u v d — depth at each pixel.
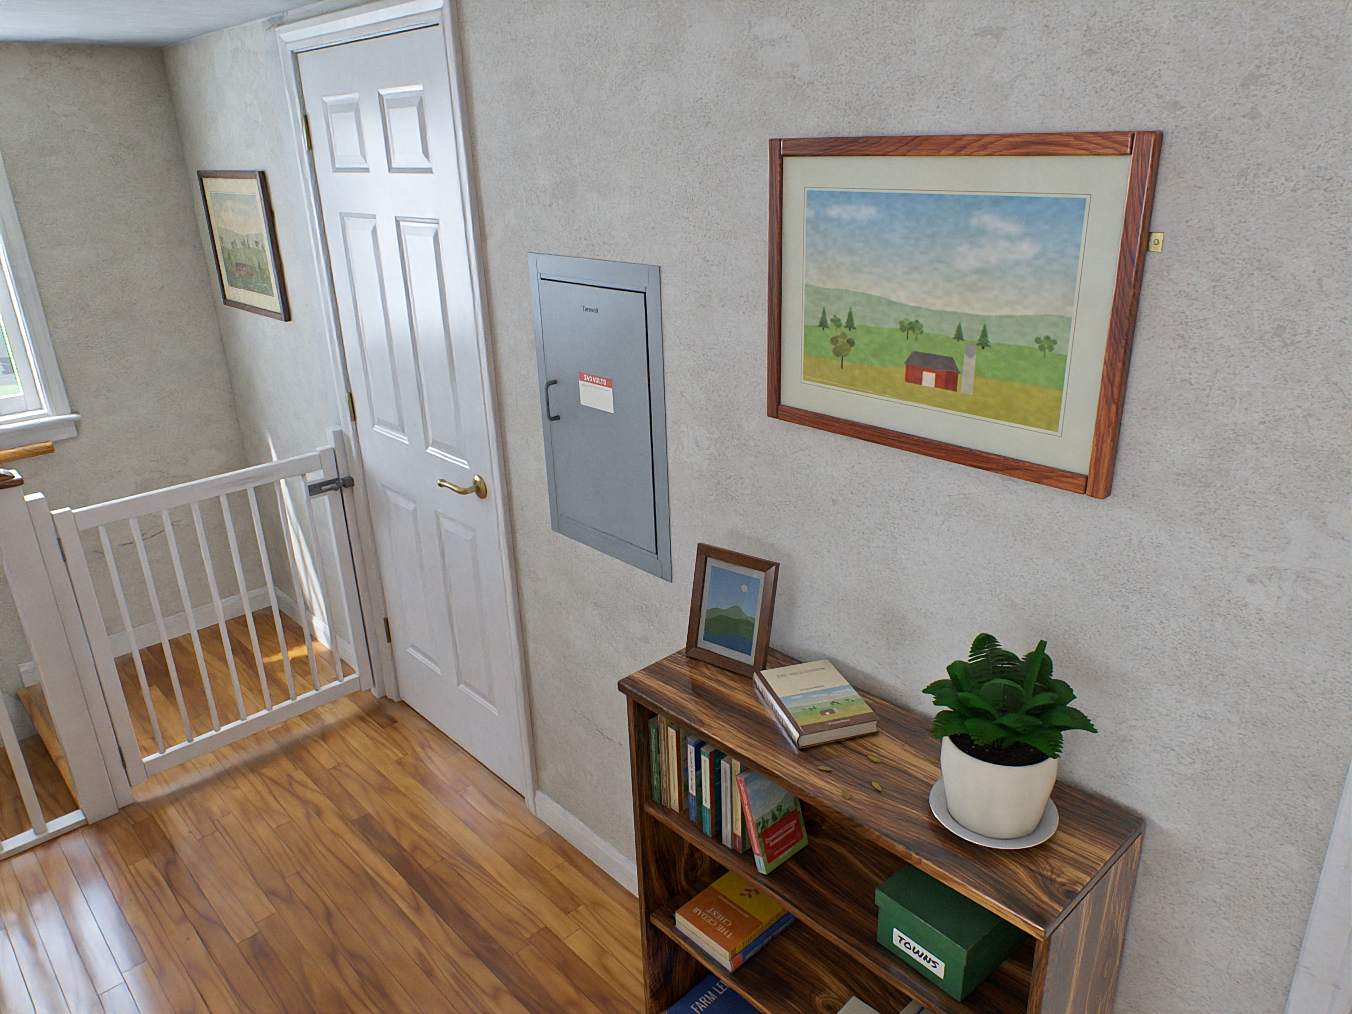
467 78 2.027
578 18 1.727
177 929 2.373
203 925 2.382
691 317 1.722
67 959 2.296
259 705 3.315
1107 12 1.086
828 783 1.403
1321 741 1.130
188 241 3.496
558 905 2.405
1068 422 1.238
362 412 2.891
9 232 3.121
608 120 1.742
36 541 2.485
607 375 1.942
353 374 2.865
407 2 2.086
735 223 1.584
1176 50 1.046
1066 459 1.253
